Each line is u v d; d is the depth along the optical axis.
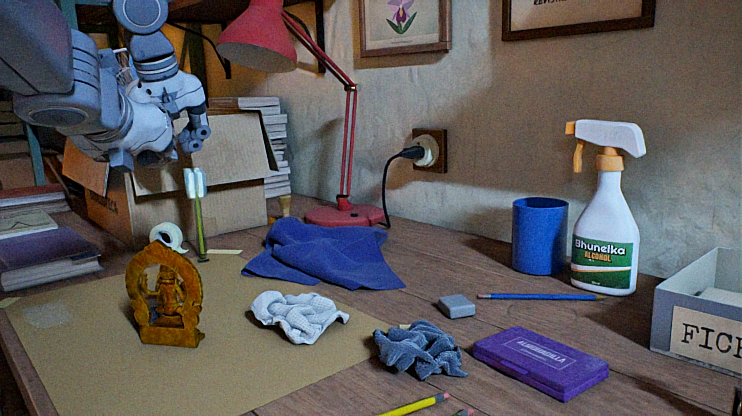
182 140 0.881
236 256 0.978
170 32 2.036
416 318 0.698
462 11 1.007
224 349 0.630
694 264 0.651
